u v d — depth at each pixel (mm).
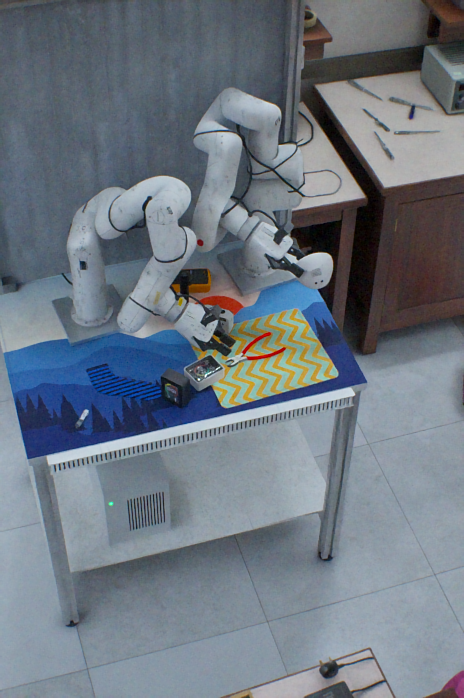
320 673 2364
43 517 2993
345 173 3860
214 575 3588
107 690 3283
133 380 2985
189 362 3043
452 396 4173
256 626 3455
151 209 2738
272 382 2992
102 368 3014
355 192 3783
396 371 4261
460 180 3769
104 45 2789
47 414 2897
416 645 3414
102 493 3204
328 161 3909
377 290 4074
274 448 3670
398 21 4089
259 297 3236
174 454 3643
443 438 4024
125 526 3335
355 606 3513
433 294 4206
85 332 3098
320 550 3631
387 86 4153
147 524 3363
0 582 3546
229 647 3400
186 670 3339
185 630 3440
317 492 3543
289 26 2884
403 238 3926
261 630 3445
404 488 3857
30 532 3691
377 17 4047
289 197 3093
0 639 3396
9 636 3405
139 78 2893
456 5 3907
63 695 3266
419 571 3612
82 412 2905
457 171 3769
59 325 3136
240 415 2913
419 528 3736
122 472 3250
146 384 2975
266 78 3020
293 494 3536
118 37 2785
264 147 2969
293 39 2909
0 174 2968
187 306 2982
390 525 3743
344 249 3939
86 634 3420
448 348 4356
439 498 3828
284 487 3555
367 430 4045
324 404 2965
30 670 3323
